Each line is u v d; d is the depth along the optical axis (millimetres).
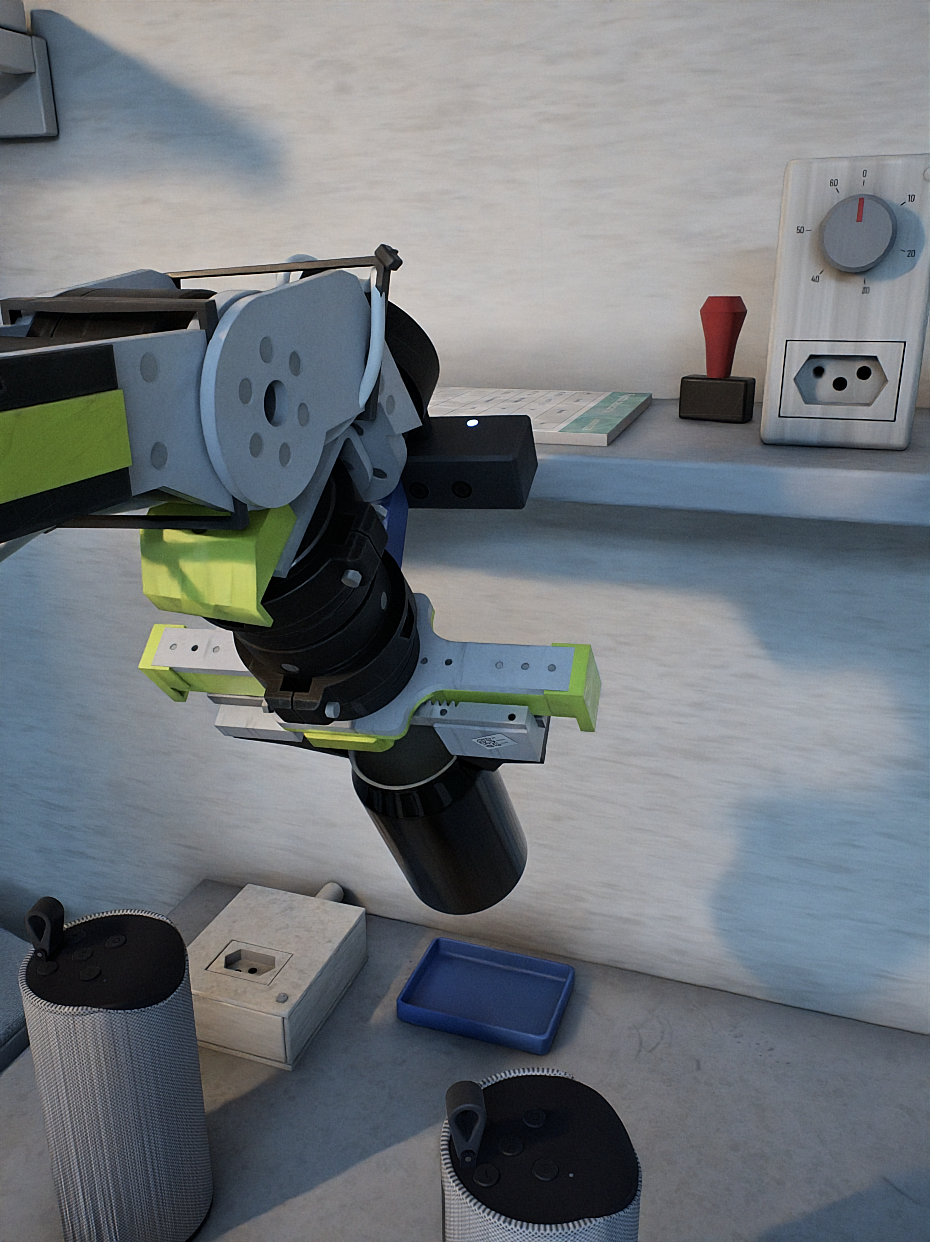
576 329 638
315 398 287
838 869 694
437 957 784
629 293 621
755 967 739
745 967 742
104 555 817
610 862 752
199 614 315
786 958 729
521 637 718
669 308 616
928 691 637
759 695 674
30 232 746
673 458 449
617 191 605
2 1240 568
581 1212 385
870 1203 585
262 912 767
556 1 584
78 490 210
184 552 304
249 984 692
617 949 774
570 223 619
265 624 307
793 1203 585
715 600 663
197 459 250
